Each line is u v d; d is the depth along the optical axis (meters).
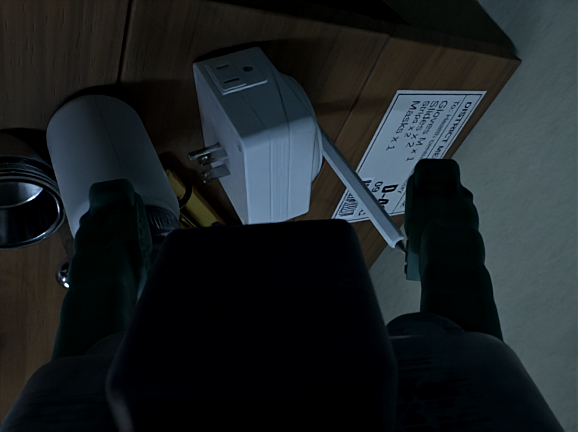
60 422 0.072
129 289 0.143
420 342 0.082
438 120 0.416
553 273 0.416
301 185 0.270
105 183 0.172
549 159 0.410
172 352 0.053
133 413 0.051
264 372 0.050
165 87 0.272
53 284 0.352
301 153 0.250
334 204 0.441
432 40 0.349
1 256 0.310
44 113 0.251
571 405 0.414
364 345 0.052
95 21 0.228
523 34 0.418
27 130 0.254
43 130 0.258
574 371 0.409
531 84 0.416
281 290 0.062
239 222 0.397
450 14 0.475
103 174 0.215
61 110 0.243
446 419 0.068
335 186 0.421
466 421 0.068
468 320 0.108
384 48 0.326
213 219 0.344
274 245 0.072
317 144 0.261
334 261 0.067
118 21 0.233
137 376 0.051
